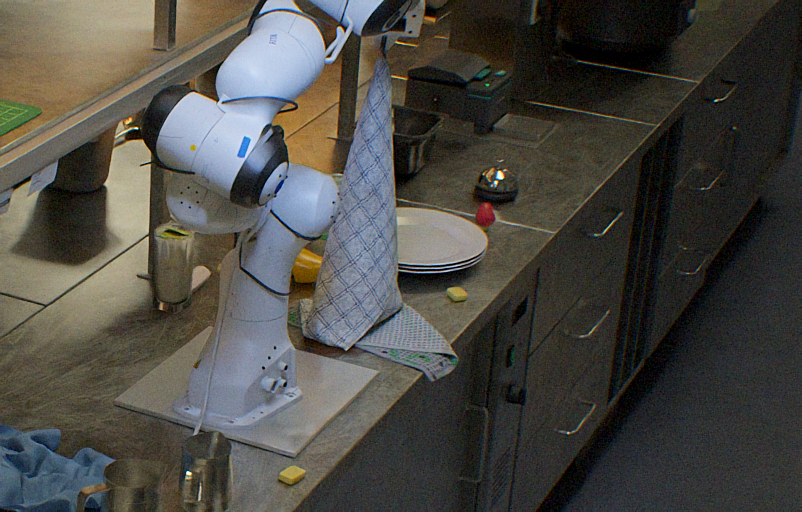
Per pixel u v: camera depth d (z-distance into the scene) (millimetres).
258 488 2921
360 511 3381
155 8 3373
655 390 5173
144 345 3342
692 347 5404
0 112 3096
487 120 4255
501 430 3895
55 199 3921
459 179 4048
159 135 2714
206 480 2823
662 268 4871
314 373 3235
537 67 4662
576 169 4108
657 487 4722
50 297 3509
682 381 5221
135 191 3965
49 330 3389
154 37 3396
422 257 3634
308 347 3344
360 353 3324
